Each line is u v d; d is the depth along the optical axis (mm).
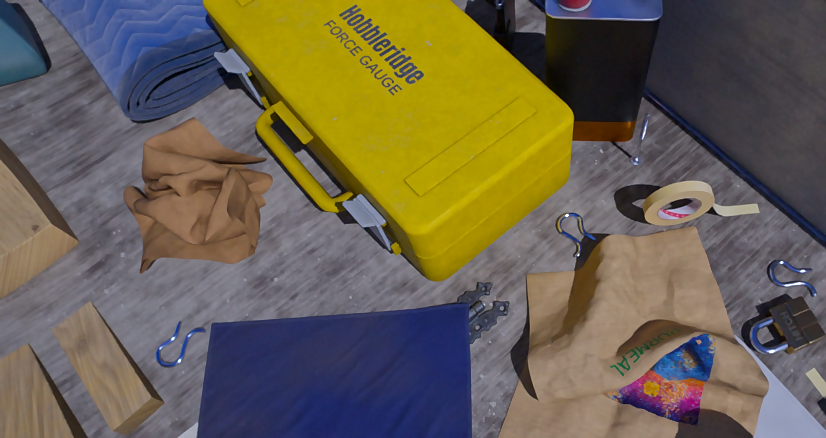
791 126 617
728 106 670
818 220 675
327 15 643
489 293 640
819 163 620
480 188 561
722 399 598
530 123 592
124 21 695
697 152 728
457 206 552
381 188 556
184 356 602
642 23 562
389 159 570
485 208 589
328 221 673
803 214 688
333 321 623
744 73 621
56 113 725
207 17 717
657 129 740
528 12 815
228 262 646
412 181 558
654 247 668
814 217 677
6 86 739
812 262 670
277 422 579
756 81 615
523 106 598
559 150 620
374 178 560
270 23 637
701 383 595
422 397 593
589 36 577
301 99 596
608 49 592
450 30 639
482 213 592
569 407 587
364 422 581
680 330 582
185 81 714
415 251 578
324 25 637
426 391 596
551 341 586
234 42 632
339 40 629
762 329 636
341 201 635
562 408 588
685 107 728
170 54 674
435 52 626
